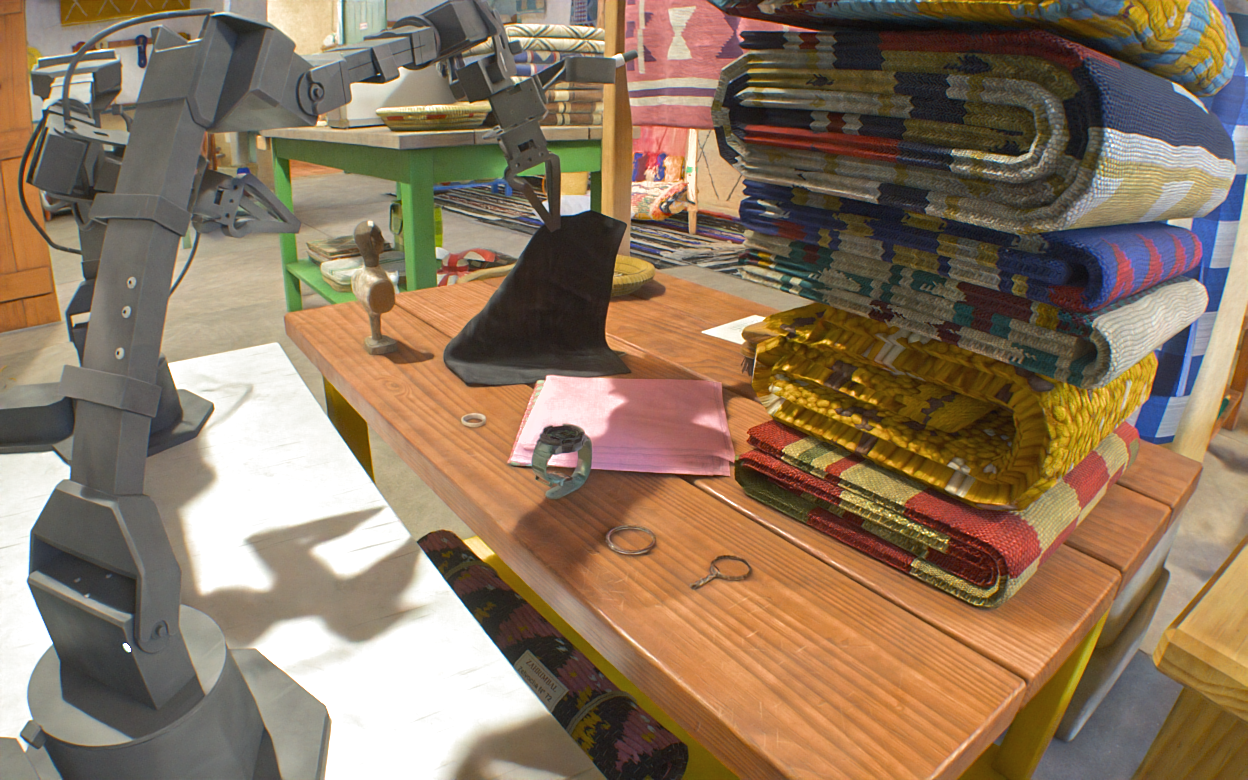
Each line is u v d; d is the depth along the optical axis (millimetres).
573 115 1699
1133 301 375
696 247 3997
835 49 374
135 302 328
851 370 473
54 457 738
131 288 329
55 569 337
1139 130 285
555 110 1662
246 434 817
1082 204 285
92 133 479
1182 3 297
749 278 510
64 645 339
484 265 2201
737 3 384
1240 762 348
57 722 307
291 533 635
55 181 471
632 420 630
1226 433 1897
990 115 315
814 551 472
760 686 357
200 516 650
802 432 523
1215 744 364
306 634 513
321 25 11210
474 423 629
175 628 334
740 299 1034
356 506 684
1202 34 349
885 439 457
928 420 431
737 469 533
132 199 329
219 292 3079
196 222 608
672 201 4302
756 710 341
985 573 402
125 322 328
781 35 399
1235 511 1470
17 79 2241
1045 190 304
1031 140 301
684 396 681
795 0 355
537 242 734
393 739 428
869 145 365
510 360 776
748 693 352
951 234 385
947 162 330
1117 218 332
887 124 362
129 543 314
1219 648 302
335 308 962
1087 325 333
